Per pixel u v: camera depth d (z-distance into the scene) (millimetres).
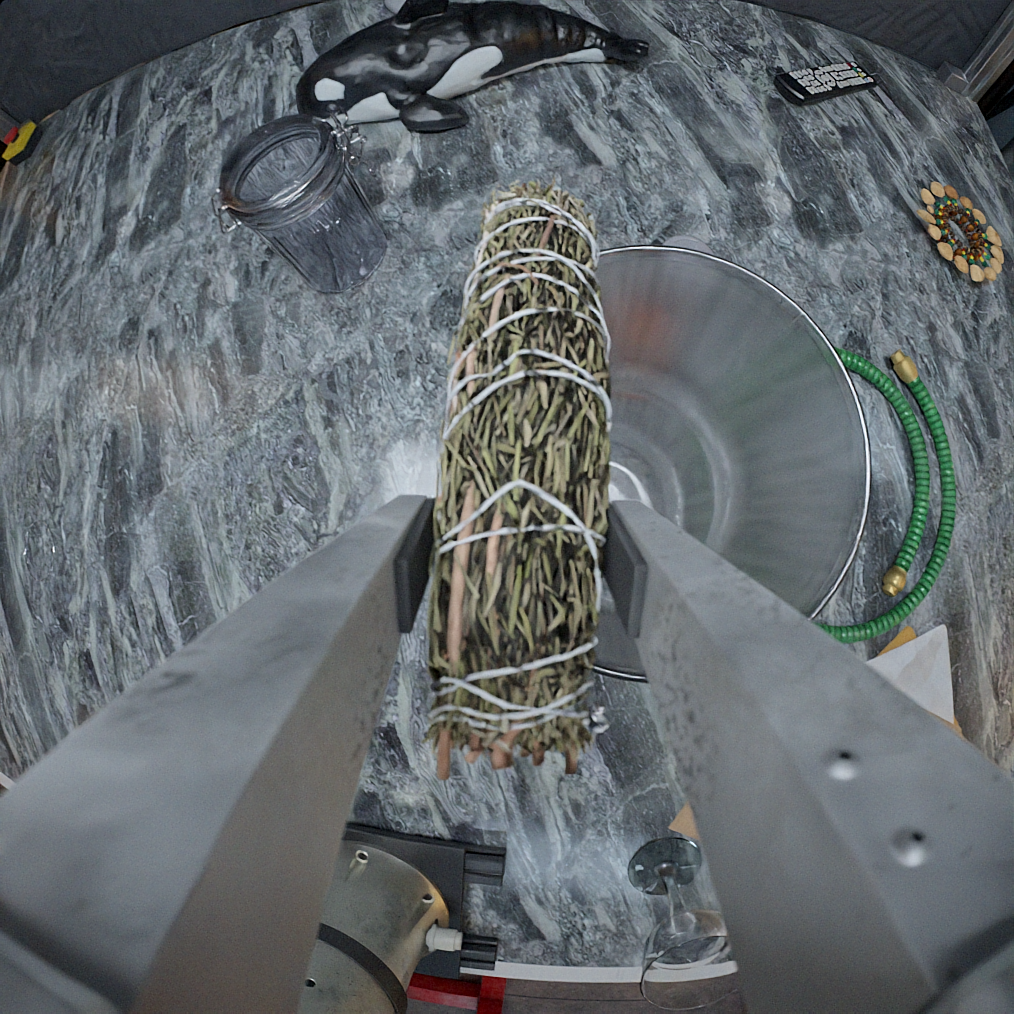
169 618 485
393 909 363
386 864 405
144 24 460
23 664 504
